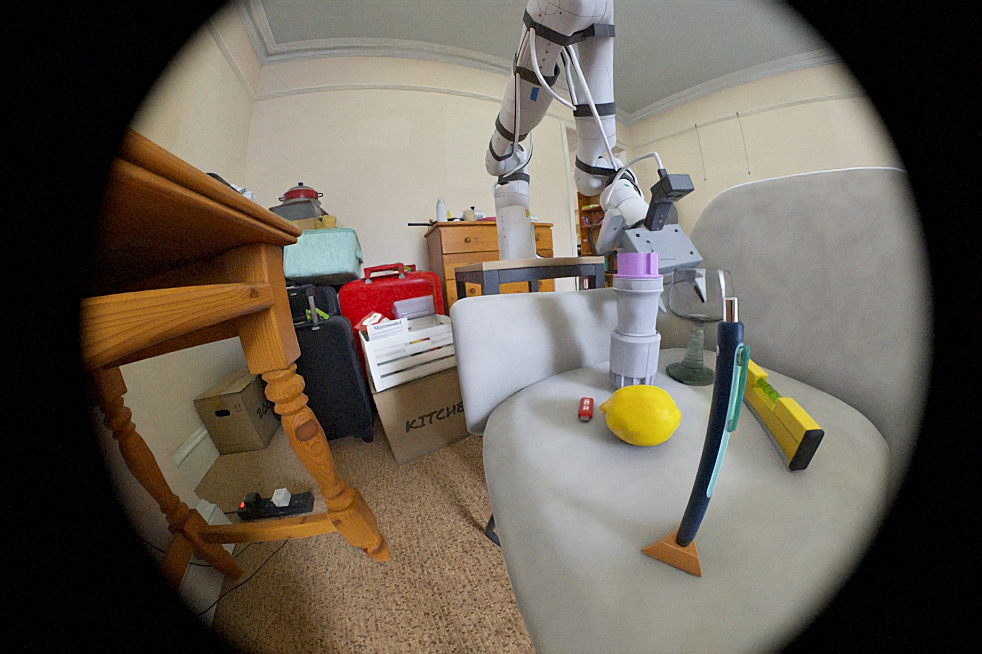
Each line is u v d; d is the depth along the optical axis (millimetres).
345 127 1272
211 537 180
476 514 549
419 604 297
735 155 1585
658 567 80
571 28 173
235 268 202
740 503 95
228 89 520
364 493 595
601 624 61
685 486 126
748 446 137
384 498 586
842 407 118
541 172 2121
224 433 597
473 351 299
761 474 107
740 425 162
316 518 320
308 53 879
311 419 302
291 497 481
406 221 1672
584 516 126
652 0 676
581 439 202
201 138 476
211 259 191
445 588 341
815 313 184
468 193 1849
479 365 300
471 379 299
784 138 1062
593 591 78
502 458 206
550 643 62
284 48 718
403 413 723
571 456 183
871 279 100
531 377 333
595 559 96
